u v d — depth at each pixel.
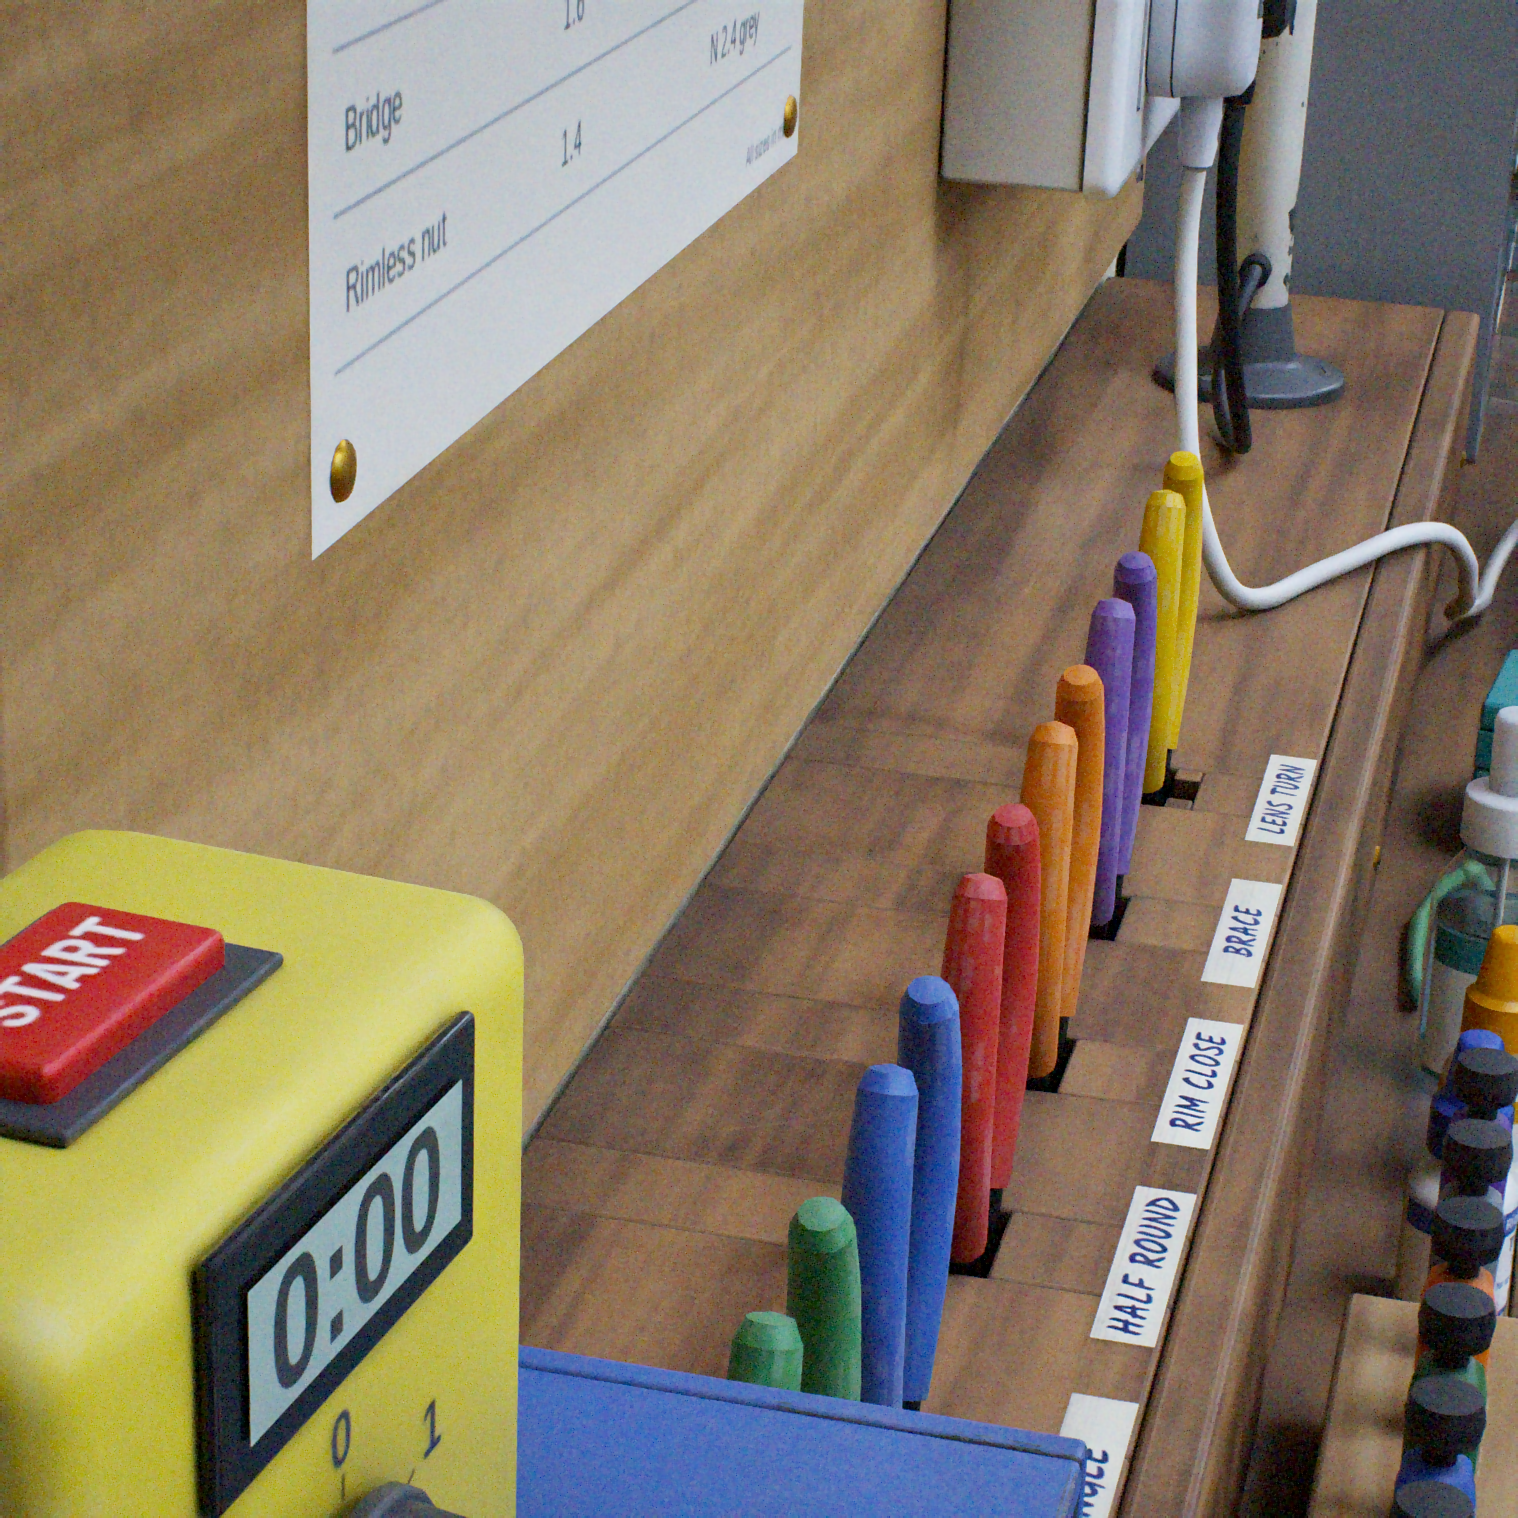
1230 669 0.979
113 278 0.423
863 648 0.984
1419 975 0.953
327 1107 0.247
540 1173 0.693
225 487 0.468
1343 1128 0.880
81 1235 0.224
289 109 0.473
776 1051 0.748
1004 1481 0.334
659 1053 0.744
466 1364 0.278
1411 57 1.377
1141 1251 0.673
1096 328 1.323
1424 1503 0.545
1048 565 1.058
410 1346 0.266
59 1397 0.216
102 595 0.432
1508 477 1.412
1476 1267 0.635
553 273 0.602
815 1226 0.513
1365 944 0.984
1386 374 1.278
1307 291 1.420
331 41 0.484
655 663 0.709
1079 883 0.749
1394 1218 0.838
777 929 0.805
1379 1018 0.940
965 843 0.857
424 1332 0.268
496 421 0.583
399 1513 0.259
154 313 0.437
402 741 0.555
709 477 0.734
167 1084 0.244
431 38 0.525
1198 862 0.851
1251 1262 0.672
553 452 0.618
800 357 0.806
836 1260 0.514
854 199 0.843
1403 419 1.223
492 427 0.581
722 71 0.699
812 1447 0.338
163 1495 0.229
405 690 0.553
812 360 0.820
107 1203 0.228
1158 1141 0.715
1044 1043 0.725
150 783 0.455
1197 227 0.985
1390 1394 0.701
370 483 0.523
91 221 0.415
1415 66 1.378
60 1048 0.240
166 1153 0.235
